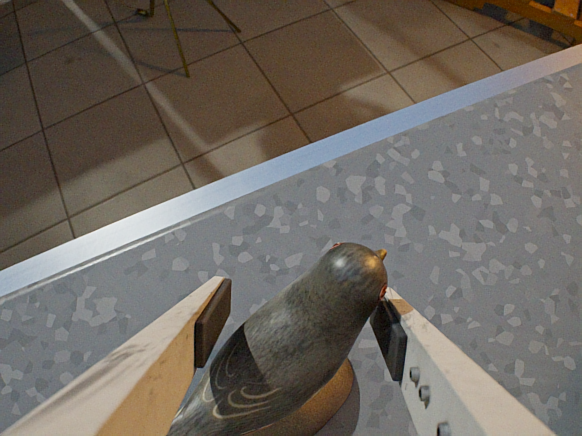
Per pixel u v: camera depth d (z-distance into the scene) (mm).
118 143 1070
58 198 1008
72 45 1238
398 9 1254
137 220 176
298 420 124
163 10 1285
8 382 139
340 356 93
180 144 1061
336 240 159
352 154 175
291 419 123
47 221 982
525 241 156
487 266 152
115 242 172
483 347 140
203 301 90
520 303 146
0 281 166
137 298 151
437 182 168
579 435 126
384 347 92
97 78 1171
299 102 1106
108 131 1088
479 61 1156
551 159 171
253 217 164
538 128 178
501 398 52
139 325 147
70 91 1155
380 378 137
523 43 1188
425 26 1220
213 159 1039
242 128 1076
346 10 1256
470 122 180
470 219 161
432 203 164
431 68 1147
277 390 91
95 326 147
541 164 170
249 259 157
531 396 132
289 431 124
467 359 65
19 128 1107
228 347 98
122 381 52
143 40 1229
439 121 181
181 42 1218
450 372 60
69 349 144
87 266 158
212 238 161
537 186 166
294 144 1050
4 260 942
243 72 1157
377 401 134
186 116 1098
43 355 143
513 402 51
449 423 55
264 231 161
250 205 166
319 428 130
